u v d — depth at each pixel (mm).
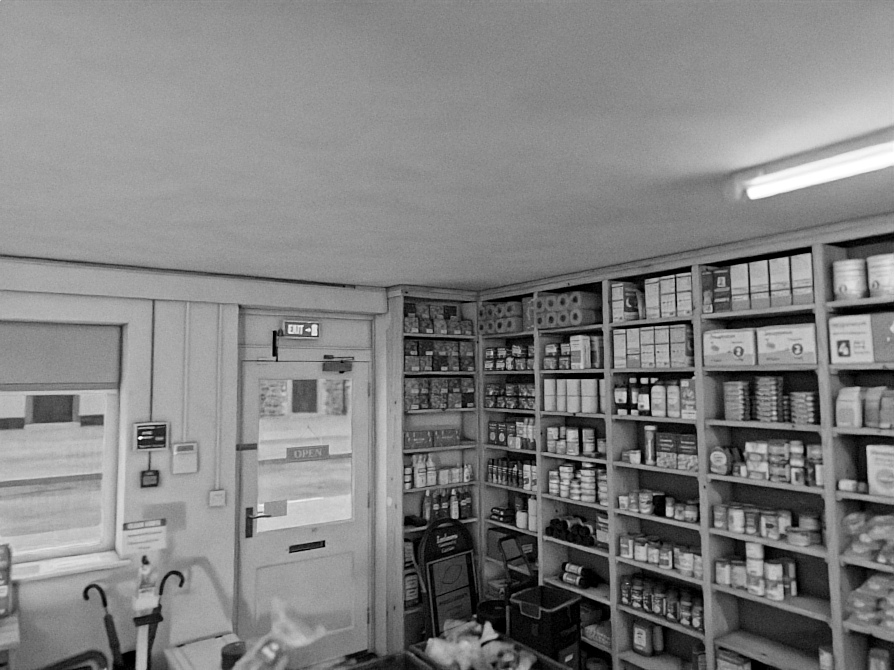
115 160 1832
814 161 1783
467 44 1207
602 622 3802
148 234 2760
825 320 2677
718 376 3215
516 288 4282
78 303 3380
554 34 1175
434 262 3471
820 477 2695
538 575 3881
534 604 3810
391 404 4329
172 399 3612
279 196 2199
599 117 1551
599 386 3831
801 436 2960
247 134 1642
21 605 3162
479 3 1076
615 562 3544
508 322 4291
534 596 3806
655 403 3374
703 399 3131
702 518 3109
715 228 2725
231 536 3748
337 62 1272
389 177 1999
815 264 2716
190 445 3626
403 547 4165
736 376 3230
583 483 3761
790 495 2992
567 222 2597
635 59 1270
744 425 2955
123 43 1198
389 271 3752
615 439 3608
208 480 3694
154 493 3529
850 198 2283
